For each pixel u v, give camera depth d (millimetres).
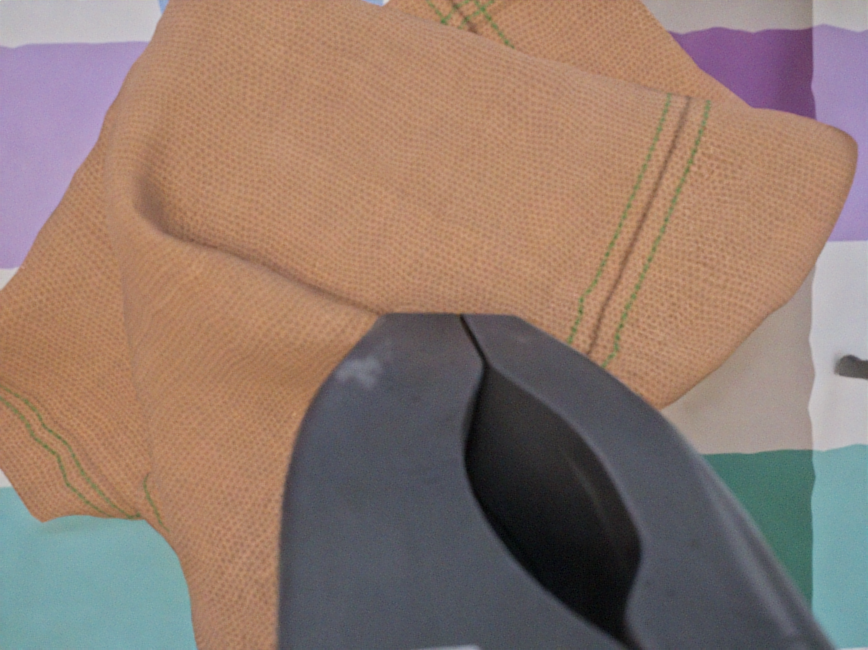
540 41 196
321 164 180
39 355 189
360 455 92
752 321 175
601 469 97
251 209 181
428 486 88
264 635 168
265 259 181
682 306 175
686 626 75
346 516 82
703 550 85
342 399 103
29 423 200
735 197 177
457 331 132
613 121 182
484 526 84
